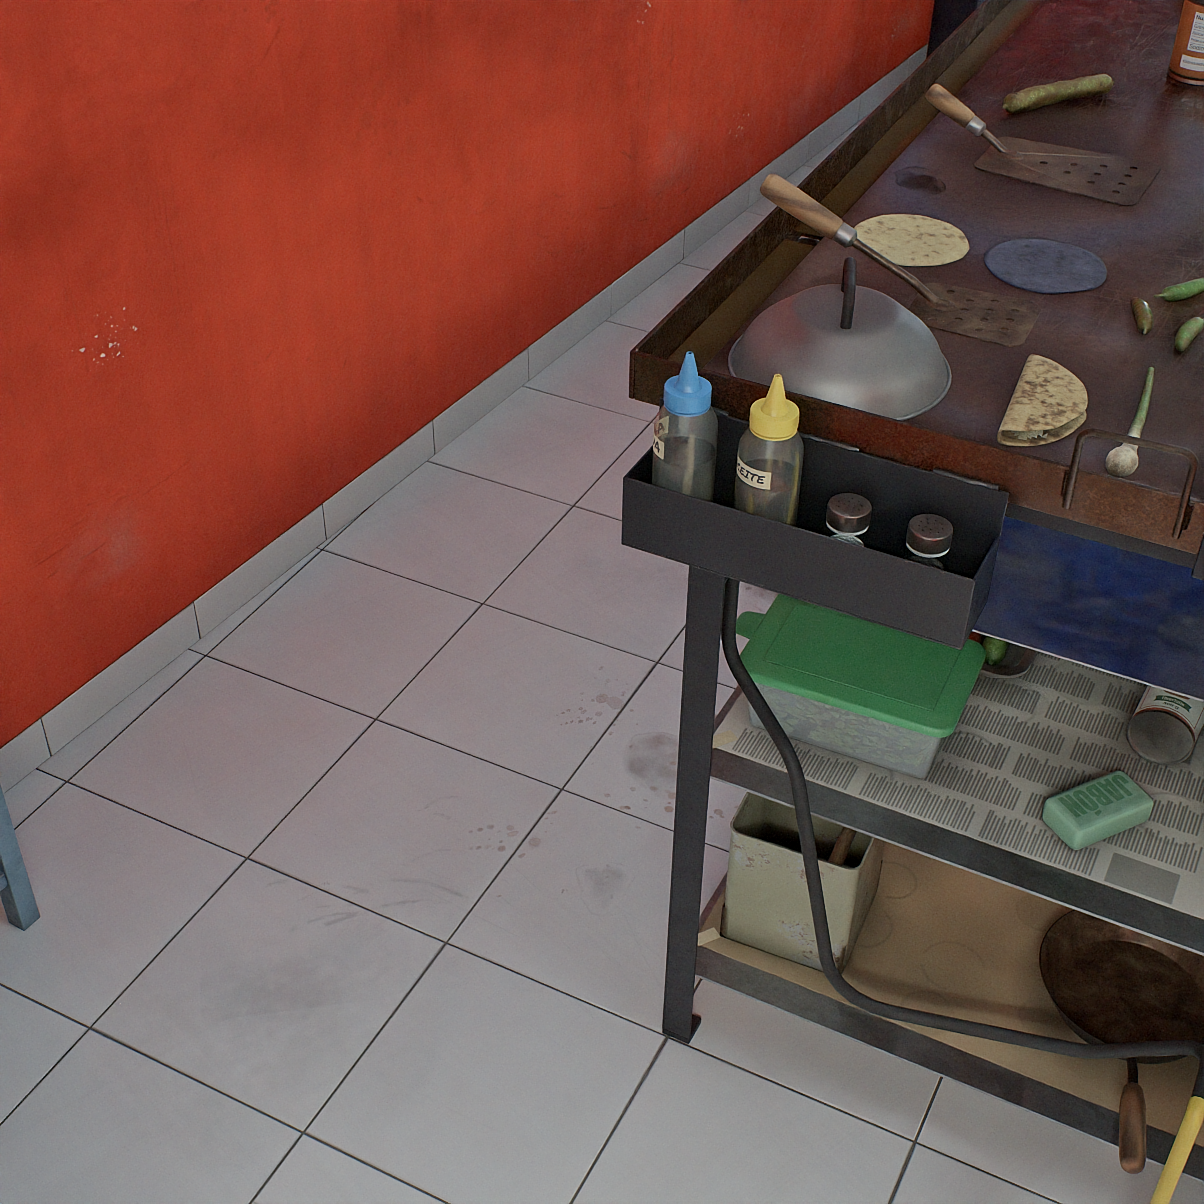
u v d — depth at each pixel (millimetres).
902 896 2170
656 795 2510
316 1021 2169
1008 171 1948
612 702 2677
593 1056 2131
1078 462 1377
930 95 1982
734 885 2041
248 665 2738
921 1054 1973
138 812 2470
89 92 2181
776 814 2174
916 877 2197
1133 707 1948
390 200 2843
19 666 2431
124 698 2664
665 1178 1993
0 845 2178
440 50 2824
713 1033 2162
